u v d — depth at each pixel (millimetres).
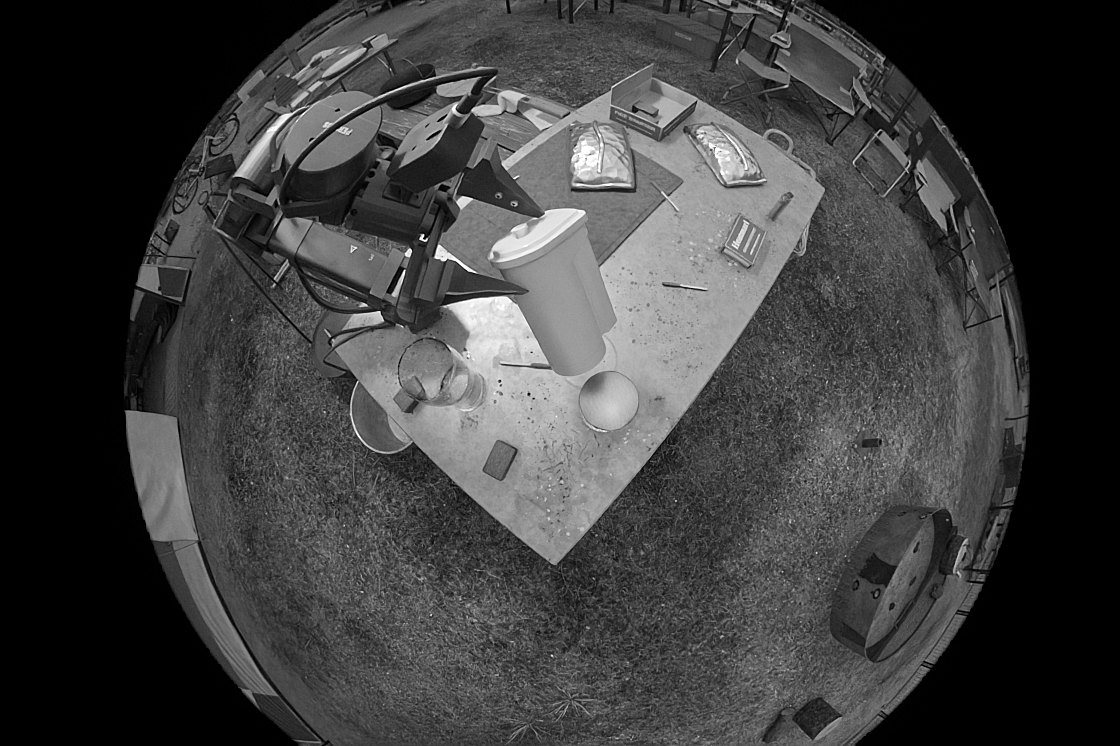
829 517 1217
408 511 1236
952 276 1376
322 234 352
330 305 464
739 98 1384
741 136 608
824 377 1300
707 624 1166
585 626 1174
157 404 1288
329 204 169
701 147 580
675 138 601
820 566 1185
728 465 1257
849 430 1268
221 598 1052
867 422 1271
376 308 449
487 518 1235
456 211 243
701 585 1193
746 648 1138
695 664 1135
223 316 1370
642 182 577
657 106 615
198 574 914
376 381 534
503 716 1090
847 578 1121
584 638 1166
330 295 1361
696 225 569
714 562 1206
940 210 1204
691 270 557
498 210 569
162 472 894
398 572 1199
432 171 163
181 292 1329
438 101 989
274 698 801
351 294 433
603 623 1176
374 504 1238
